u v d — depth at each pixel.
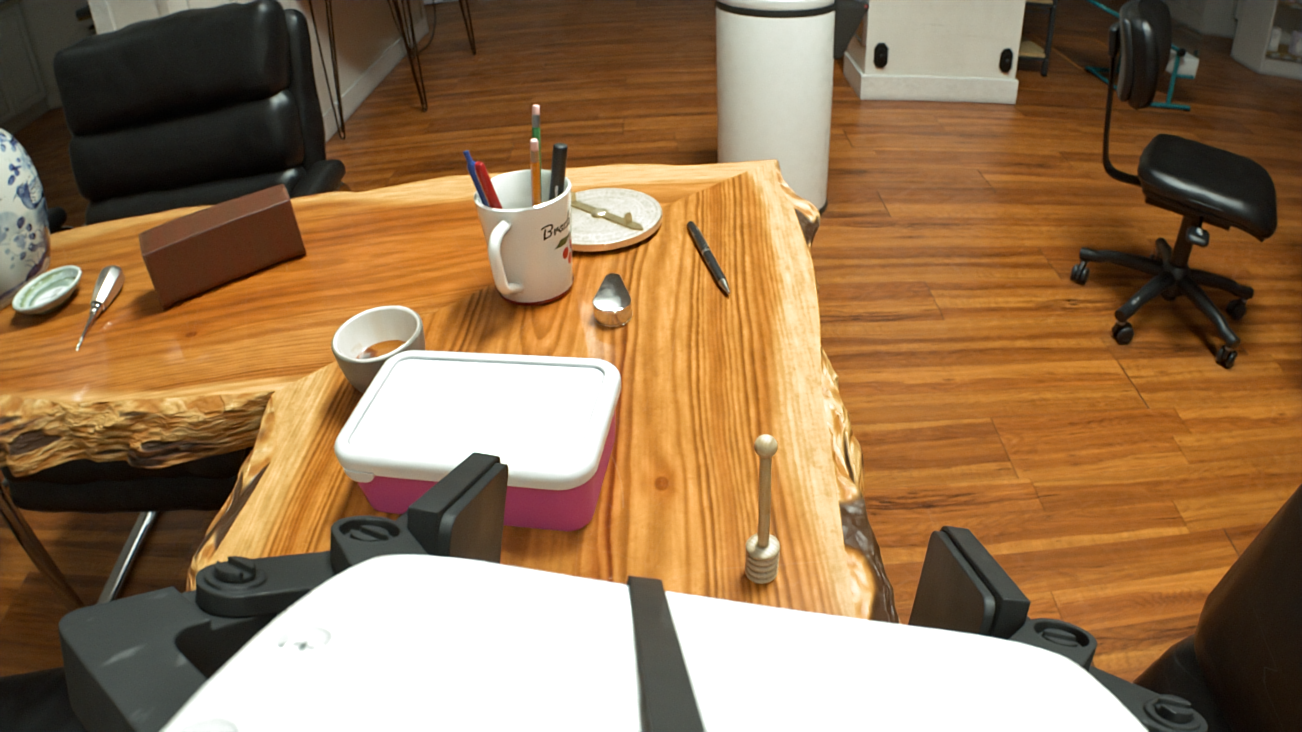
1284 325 2.013
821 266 2.262
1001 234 2.404
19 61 4.136
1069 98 3.469
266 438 0.608
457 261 0.806
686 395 0.630
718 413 0.612
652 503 0.544
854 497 0.546
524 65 3.922
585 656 0.074
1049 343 1.959
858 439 1.711
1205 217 1.699
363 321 0.635
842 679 0.077
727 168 0.957
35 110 4.408
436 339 0.700
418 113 3.441
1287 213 2.592
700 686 0.071
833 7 2.116
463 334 0.704
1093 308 2.081
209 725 0.056
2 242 0.758
